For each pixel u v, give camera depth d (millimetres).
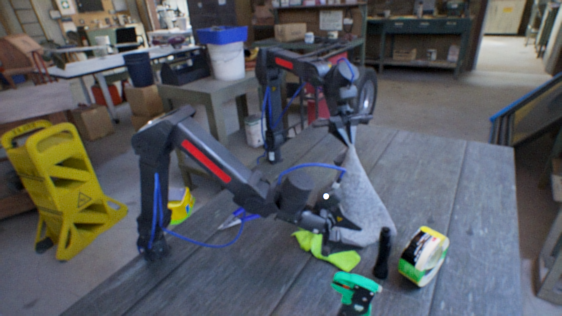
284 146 1356
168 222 783
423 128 3219
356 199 794
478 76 4820
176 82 1958
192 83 2015
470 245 776
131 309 678
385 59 5477
